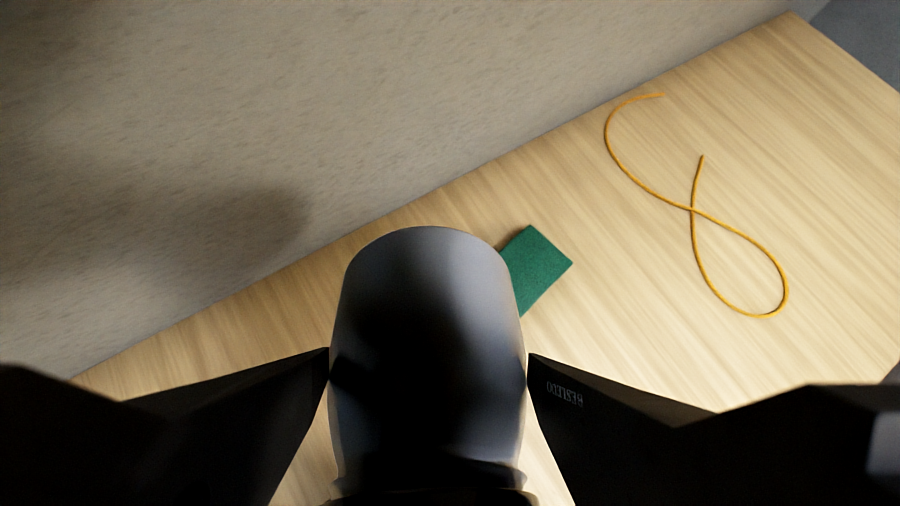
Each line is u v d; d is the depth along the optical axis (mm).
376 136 255
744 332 336
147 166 177
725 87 457
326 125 221
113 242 203
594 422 71
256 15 148
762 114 443
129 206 190
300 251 329
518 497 78
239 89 171
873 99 466
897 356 335
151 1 126
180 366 298
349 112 222
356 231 353
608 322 332
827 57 492
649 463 57
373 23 181
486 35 232
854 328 343
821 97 461
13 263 178
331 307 323
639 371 317
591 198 382
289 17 156
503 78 281
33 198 158
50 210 167
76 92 135
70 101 136
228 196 224
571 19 266
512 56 265
